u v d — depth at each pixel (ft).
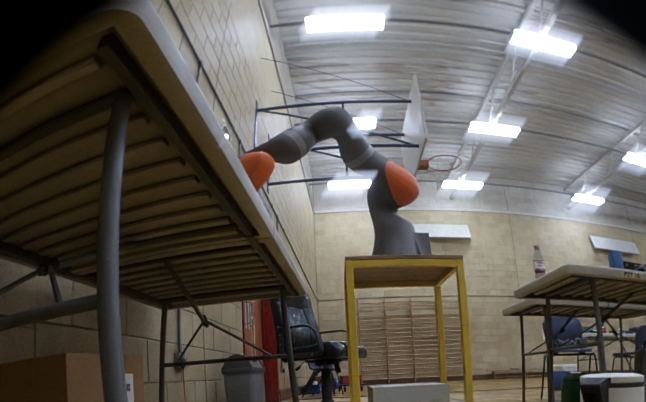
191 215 2.957
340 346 9.821
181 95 1.391
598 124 26.929
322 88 26.772
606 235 43.485
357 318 44.955
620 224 43.292
